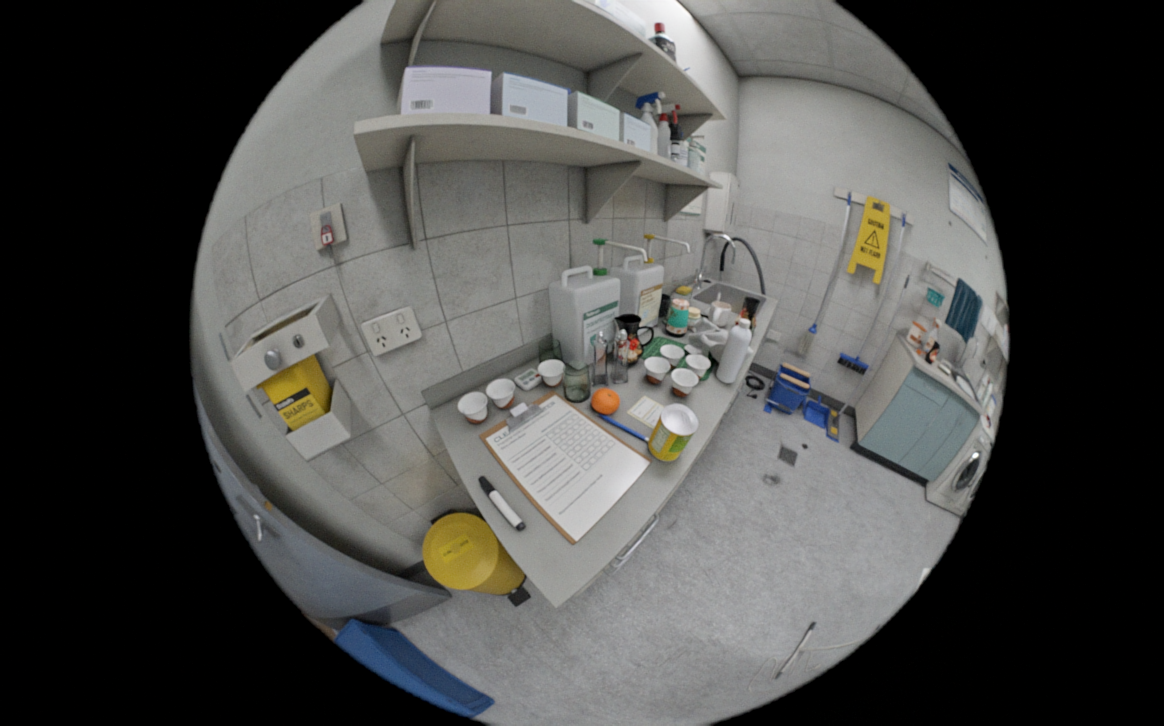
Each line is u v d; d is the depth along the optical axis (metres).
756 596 0.558
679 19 0.507
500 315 0.627
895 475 0.781
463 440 0.468
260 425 0.165
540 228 0.614
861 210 0.969
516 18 0.193
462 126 0.216
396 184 0.322
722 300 1.581
